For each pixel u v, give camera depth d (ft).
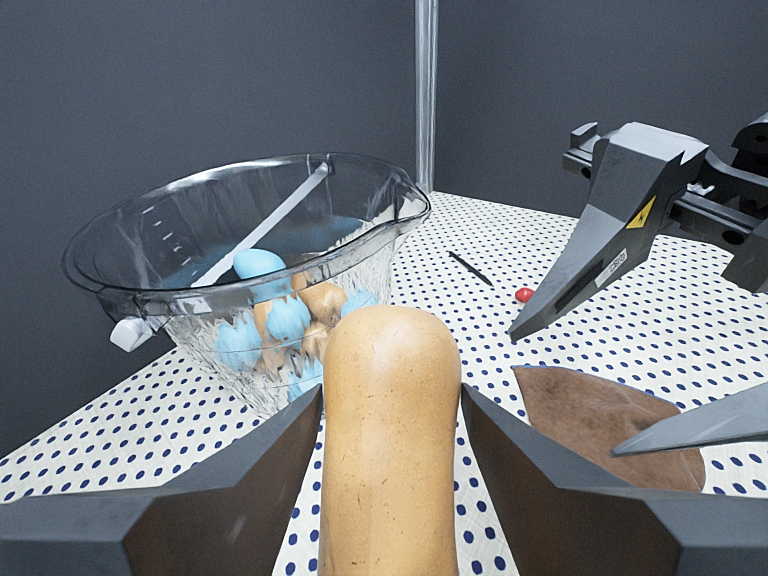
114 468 1.153
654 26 1.629
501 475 0.276
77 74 1.034
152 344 1.530
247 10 1.366
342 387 0.339
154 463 1.156
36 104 0.987
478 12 2.069
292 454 0.293
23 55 0.935
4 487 1.132
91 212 1.181
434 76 2.434
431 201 2.883
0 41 0.896
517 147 2.371
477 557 0.869
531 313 0.367
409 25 2.199
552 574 0.210
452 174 2.844
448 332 0.380
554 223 2.353
